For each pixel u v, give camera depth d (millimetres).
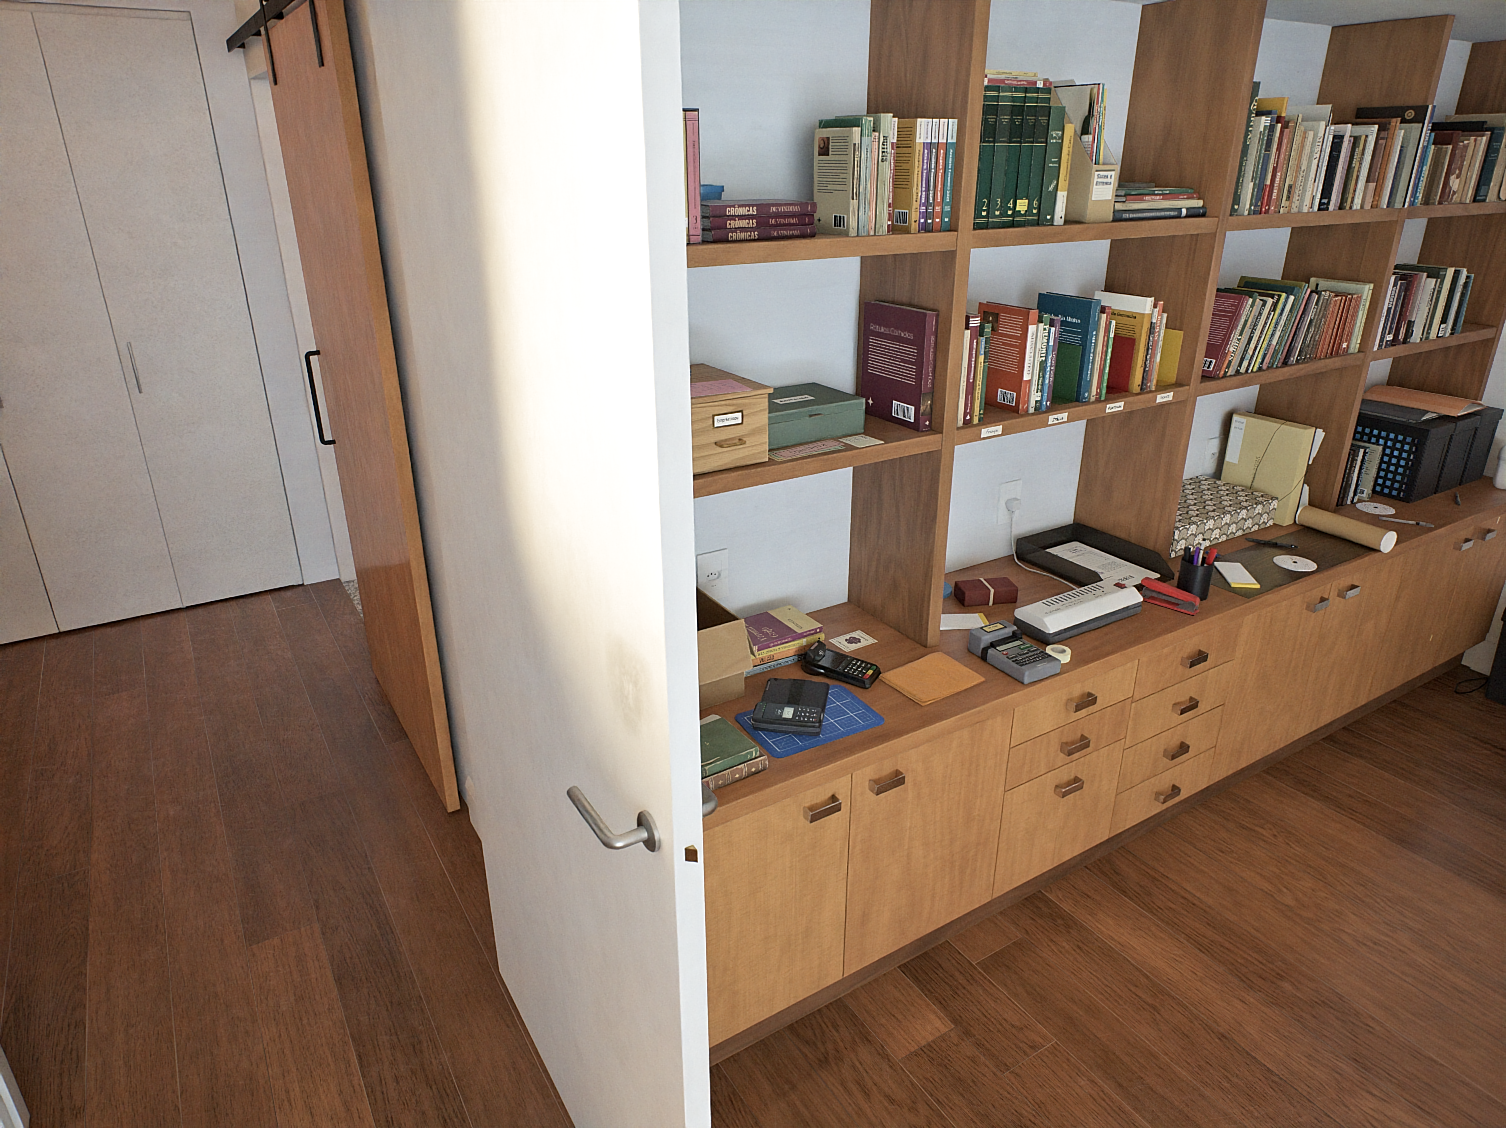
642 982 1350
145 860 2678
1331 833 2774
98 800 2928
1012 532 2749
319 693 3508
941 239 1906
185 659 3746
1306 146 2444
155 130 3572
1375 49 2730
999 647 2206
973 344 2077
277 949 2377
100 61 3426
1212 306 2435
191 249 3751
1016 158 1974
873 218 1833
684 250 896
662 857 1176
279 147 3745
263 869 2644
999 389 2267
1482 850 2705
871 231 1839
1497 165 2986
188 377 3886
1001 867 2325
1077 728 2304
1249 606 2516
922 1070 2060
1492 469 3474
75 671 3661
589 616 1222
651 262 883
